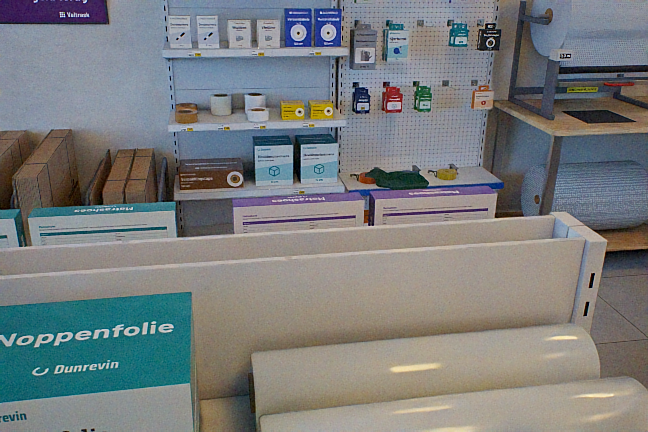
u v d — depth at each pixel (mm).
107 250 941
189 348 728
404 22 3511
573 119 3399
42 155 2957
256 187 3409
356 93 3493
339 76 3545
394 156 3793
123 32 3316
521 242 967
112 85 3403
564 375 911
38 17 3206
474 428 763
